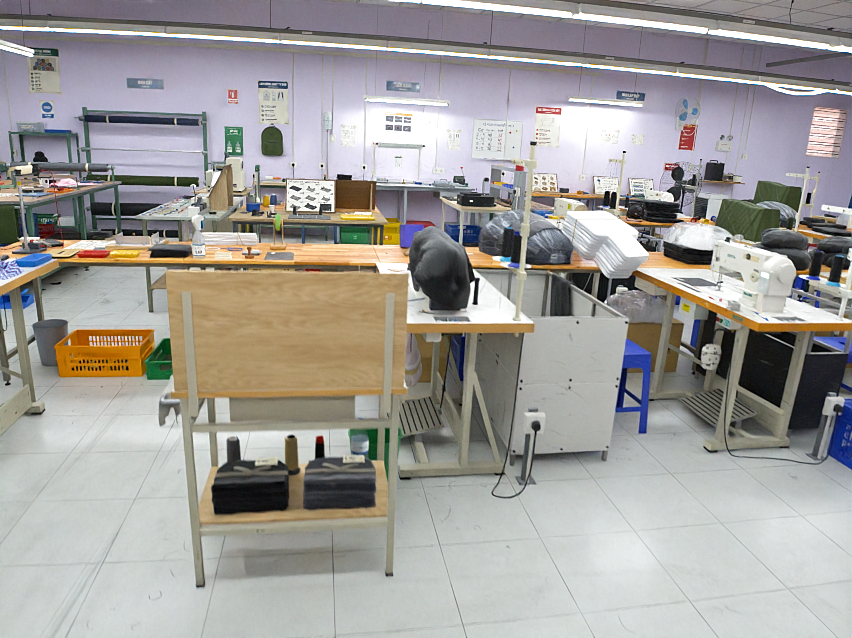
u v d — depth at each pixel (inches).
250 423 72.11
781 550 90.02
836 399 114.89
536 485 105.52
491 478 107.09
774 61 379.89
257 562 82.48
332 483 78.73
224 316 66.92
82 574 77.70
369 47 266.76
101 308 194.88
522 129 365.16
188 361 67.54
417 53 343.29
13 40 306.71
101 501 93.66
